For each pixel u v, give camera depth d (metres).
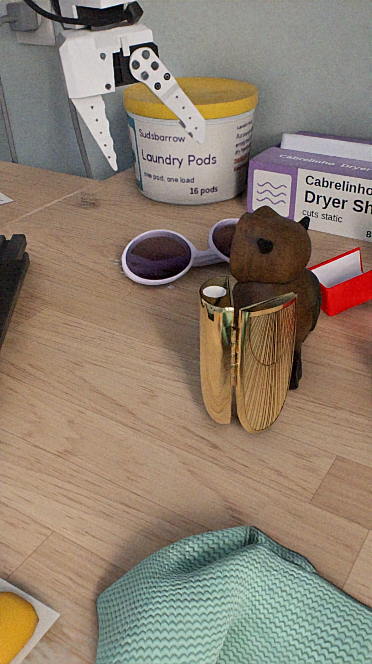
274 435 0.371
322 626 0.239
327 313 0.485
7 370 0.432
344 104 0.689
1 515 0.323
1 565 0.298
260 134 0.760
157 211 0.677
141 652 0.230
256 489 0.335
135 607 0.246
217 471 0.347
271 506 0.325
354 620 0.240
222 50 0.735
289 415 0.387
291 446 0.363
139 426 0.380
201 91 0.679
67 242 0.613
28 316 0.494
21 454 0.362
